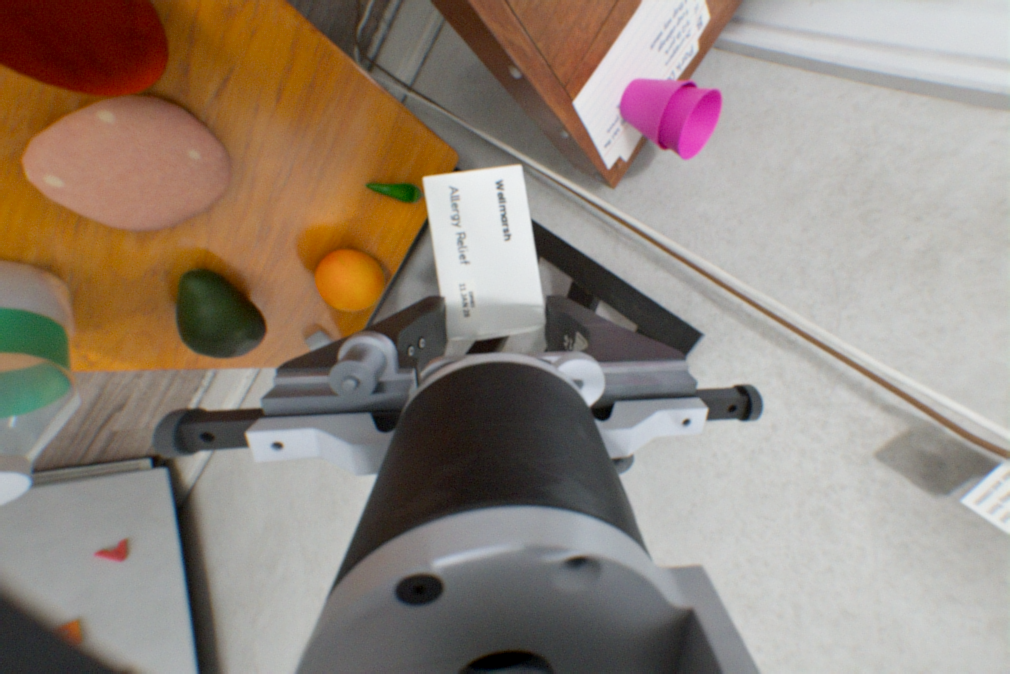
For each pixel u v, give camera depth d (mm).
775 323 396
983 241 329
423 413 79
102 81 207
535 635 53
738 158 440
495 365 90
